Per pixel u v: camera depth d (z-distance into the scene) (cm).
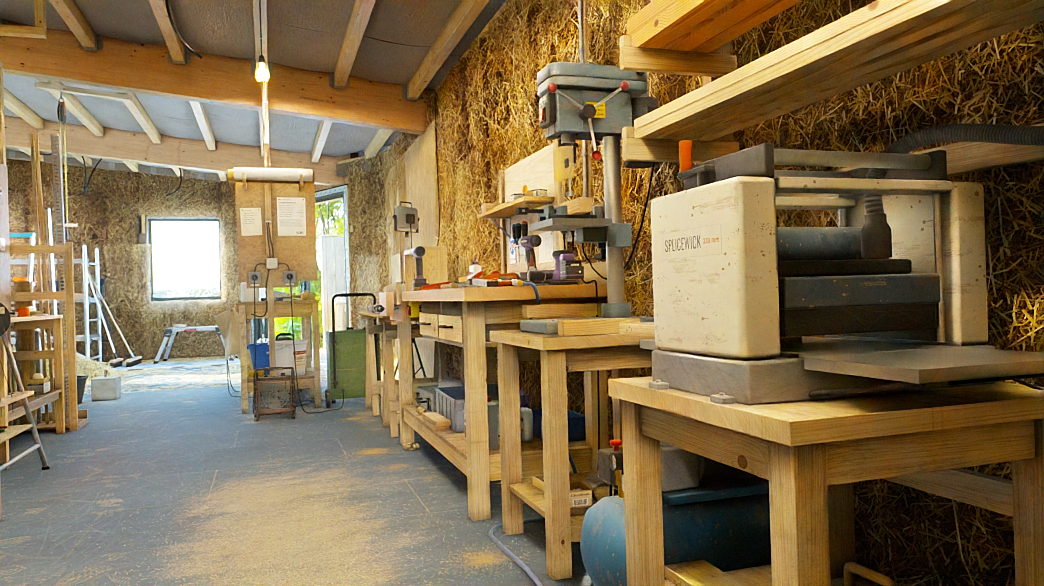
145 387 768.4
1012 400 119.9
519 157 406.0
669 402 138.1
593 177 323.3
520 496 252.2
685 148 142.7
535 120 391.7
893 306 134.6
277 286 569.0
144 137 885.3
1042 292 136.7
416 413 399.0
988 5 114.2
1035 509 126.5
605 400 299.7
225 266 1147.8
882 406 116.7
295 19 499.6
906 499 170.3
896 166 137.5
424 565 236.9
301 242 582.6
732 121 188.4
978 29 125.0
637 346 232.8
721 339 126.9
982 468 150.4
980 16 120.9
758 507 187.7
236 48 565.6
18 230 1053.5
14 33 449.8
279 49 563.7
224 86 588.5
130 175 1103.9
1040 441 125.3
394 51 548.3
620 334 227.1
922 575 165.2
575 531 225.3
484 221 478.8
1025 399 120.8
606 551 176.1
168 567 242.3
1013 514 130.3
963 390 131.2
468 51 517.4
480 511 282.5
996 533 147.7
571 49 353.4
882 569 168.8
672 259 141.5
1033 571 127.2
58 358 504.8
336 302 1218.8
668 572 166.4
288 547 258.1
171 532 279.1
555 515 221.7
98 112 799.2
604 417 299.5
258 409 532.1
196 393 704.4
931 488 152.6
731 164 134.7
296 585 223.6
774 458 112.8
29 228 1065.5
